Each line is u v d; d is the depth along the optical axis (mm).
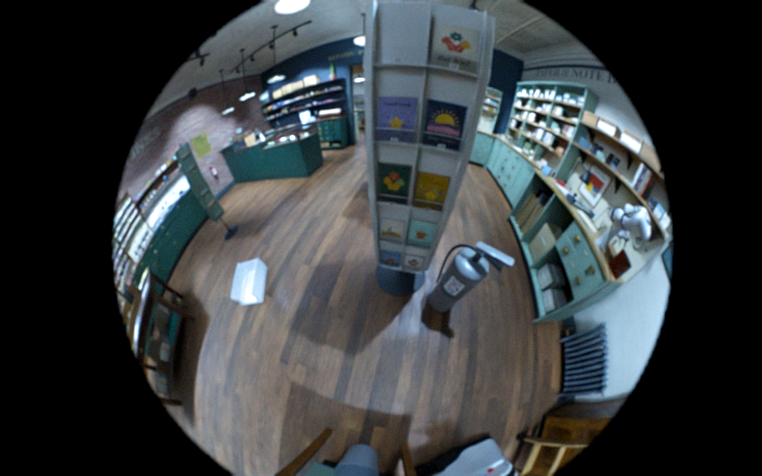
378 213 682
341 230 1656
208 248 1392
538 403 484
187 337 530
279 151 2028
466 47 131
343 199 2013
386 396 747
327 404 662
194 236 1527
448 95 272
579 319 729
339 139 3160
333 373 826
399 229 720
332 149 3454
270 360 788
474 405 652
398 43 162
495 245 1605
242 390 518
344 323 1073
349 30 926
